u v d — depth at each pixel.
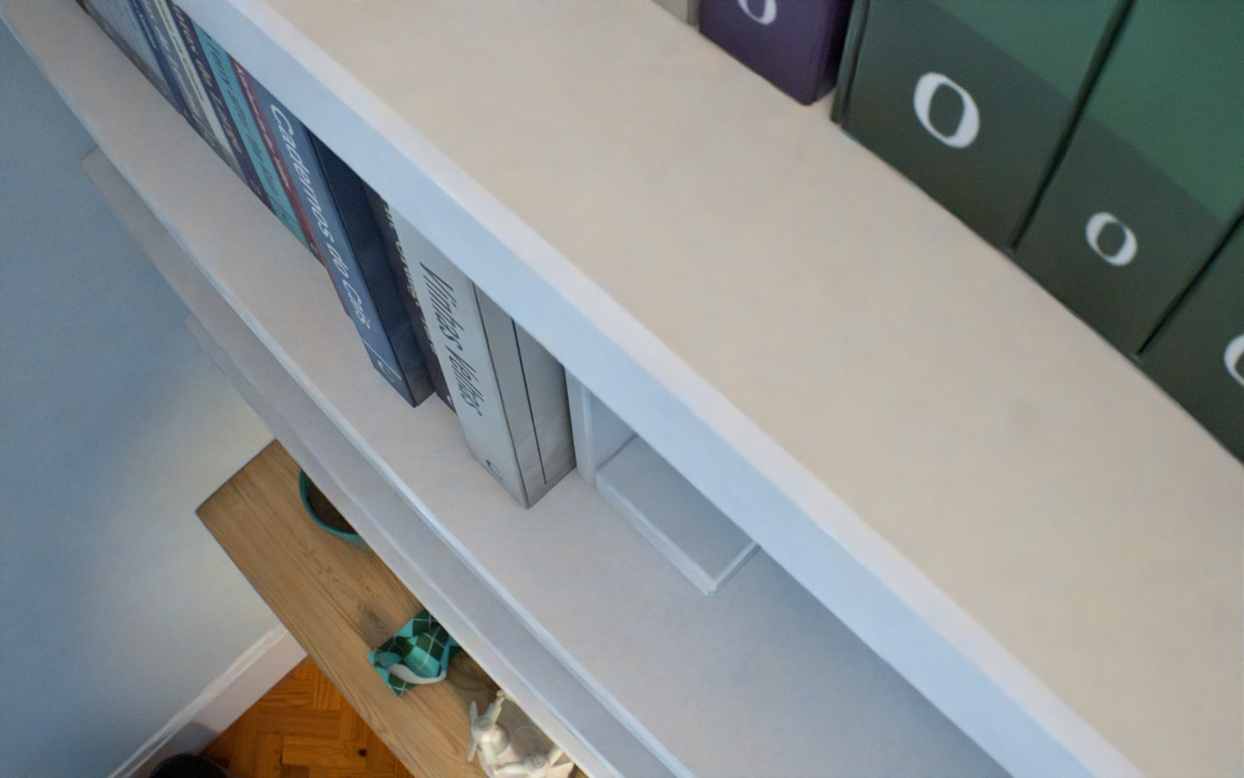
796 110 0.152
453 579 0.779
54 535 1.306
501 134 0.151
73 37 0.604
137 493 1.404
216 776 2.050
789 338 0.136
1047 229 0.129
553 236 0.143
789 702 0.426
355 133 0.164
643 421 0.152
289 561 1.507
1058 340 0.135
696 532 0.436
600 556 0.455
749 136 0.150
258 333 0.516
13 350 1.049
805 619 0.441
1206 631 0.117
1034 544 0.123
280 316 0.508
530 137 0.150
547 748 1.379
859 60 0.135
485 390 0.369
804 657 0.434
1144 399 0.132
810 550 0.136
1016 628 0.119
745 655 0.435
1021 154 0.124
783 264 0.141
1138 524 0.124
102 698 1.674
